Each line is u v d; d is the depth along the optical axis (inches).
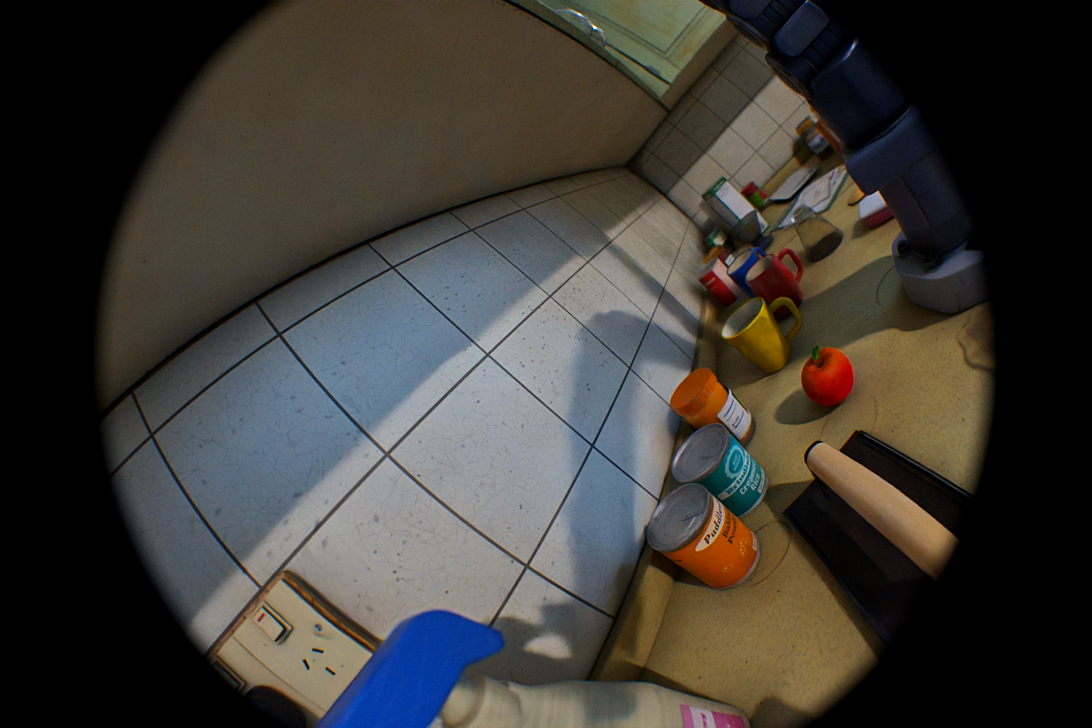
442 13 6.41
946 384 5.65
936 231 5.85
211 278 6.90
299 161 7.25
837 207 19.44
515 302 16.52
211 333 7.92
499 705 3.21
